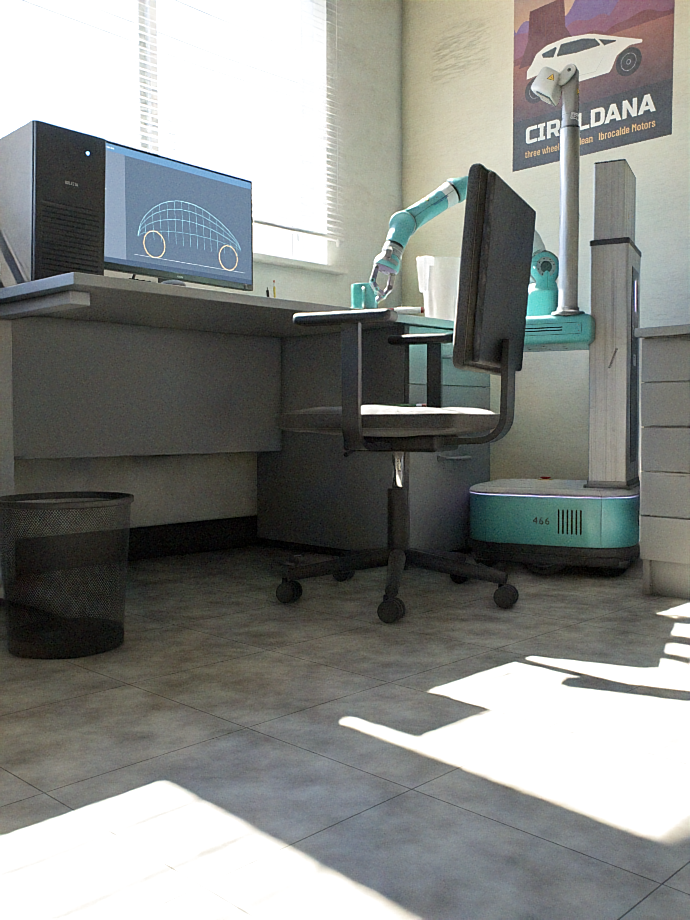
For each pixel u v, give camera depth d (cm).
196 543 299.2
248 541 315.1
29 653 165.6
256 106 309.2
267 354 297.3
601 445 251.0
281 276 323.7
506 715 133.1
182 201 264.7
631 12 298.6
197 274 269.5
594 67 308.2
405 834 95.1
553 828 96.6
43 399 241.6
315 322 194.4
